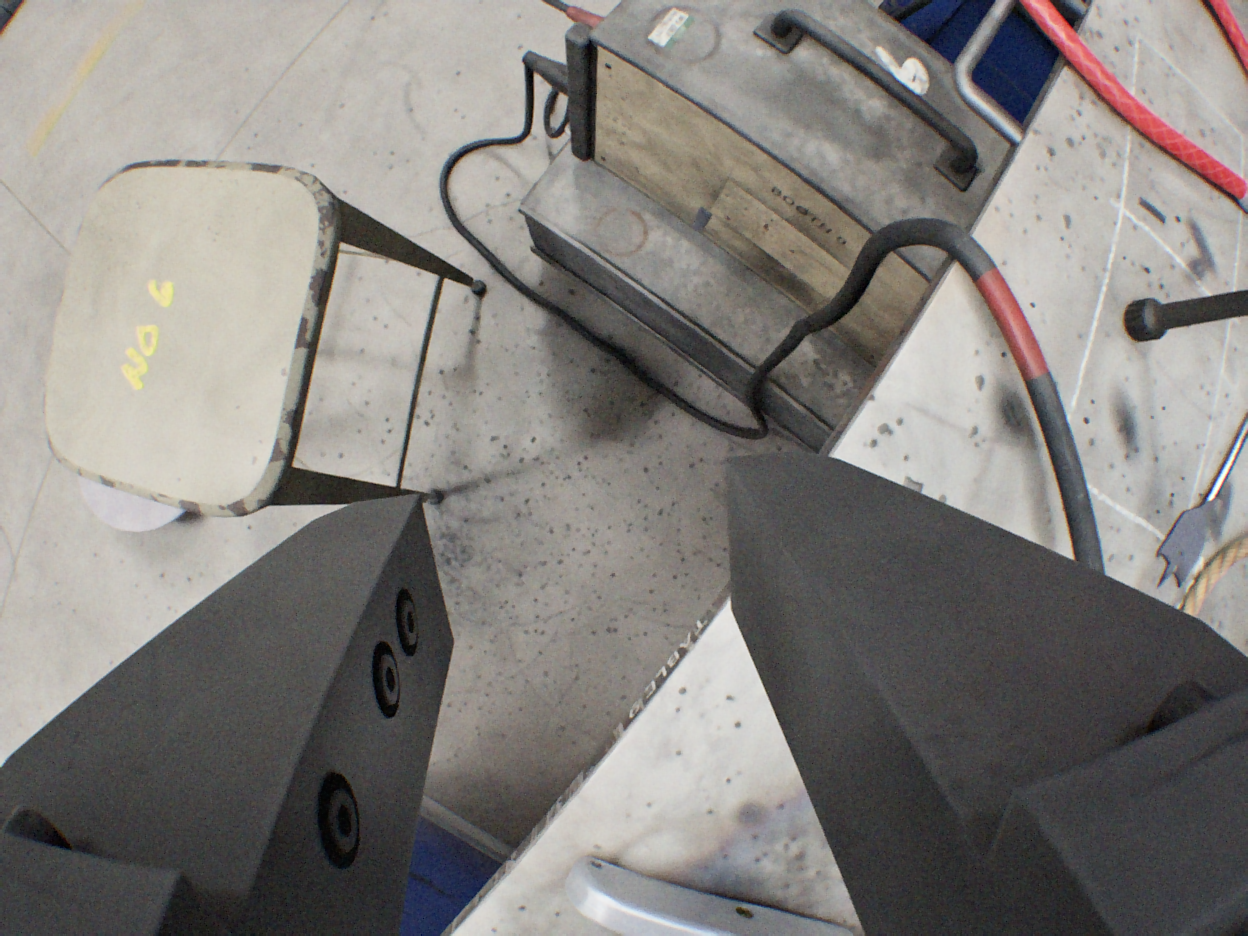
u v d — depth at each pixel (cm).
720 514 118.3
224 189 52.6
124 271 52.6
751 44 51.0
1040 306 26.5
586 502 117.0
